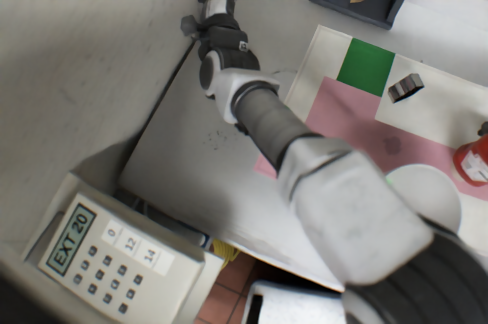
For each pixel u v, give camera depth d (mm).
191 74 742
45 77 412
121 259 415
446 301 201
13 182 397
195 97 718
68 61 446
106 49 521
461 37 787
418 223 260
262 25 801
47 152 452
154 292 396
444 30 796
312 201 281
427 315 195
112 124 604
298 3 829
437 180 540
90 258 412
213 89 498
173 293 397
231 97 456
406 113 701
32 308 124
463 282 210
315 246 297
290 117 396
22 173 411
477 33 791
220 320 1131
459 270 216
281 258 569
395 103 712
